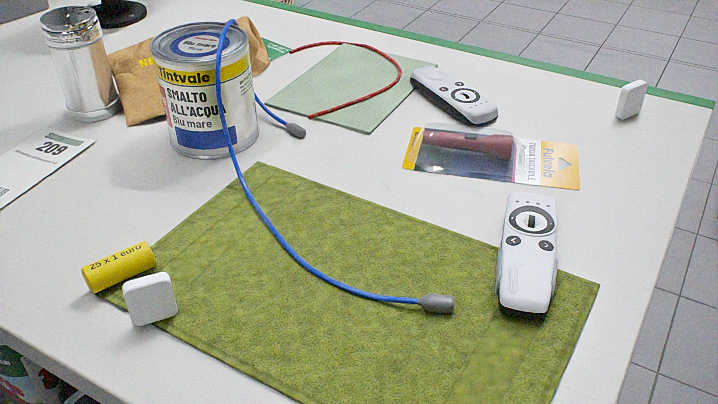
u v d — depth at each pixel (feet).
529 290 1.754
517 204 2.034
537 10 11.201
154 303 1.733
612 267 1.954
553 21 10.823
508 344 1.709
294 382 1.617
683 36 10.319
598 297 1.858
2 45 3.222
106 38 3.279
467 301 1.828
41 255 2.013
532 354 1.683
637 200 2.209
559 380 1.619
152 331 1.770
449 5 11.405
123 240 2.066
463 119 2.583
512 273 1.804
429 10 11.233
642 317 1.799
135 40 3.257
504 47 10.047
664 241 2.044
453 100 2.615
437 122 2.618
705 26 10.618
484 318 1.778
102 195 2.252
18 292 1.889
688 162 2.384
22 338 1.756
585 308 1.807
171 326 1.763
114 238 2.074
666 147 2.463
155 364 1.683
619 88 2.830
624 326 1.772
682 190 2.251
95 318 1.808
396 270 1.928
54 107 2.734
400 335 1.733
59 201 2.227
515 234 1.921
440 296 1.782
